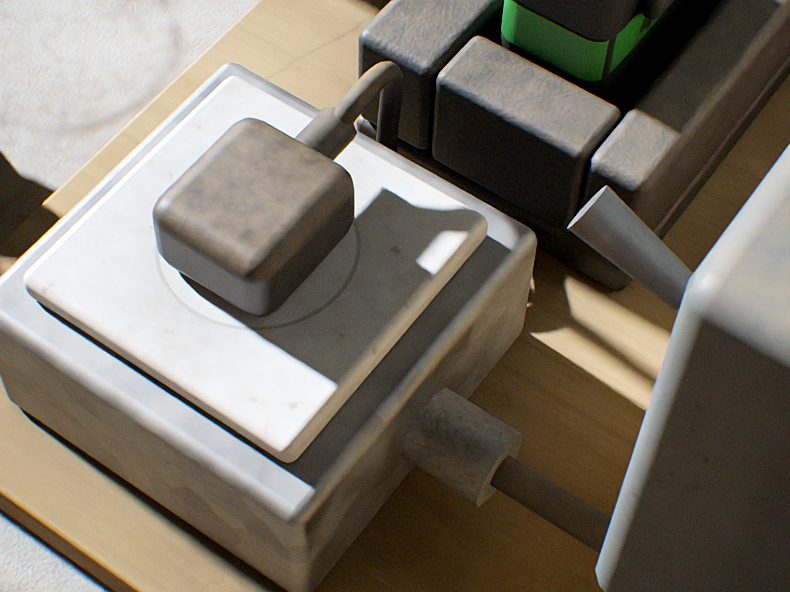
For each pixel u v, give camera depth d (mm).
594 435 429
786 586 236
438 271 388
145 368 376
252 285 362
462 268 399
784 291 198
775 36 449
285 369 371
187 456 372
